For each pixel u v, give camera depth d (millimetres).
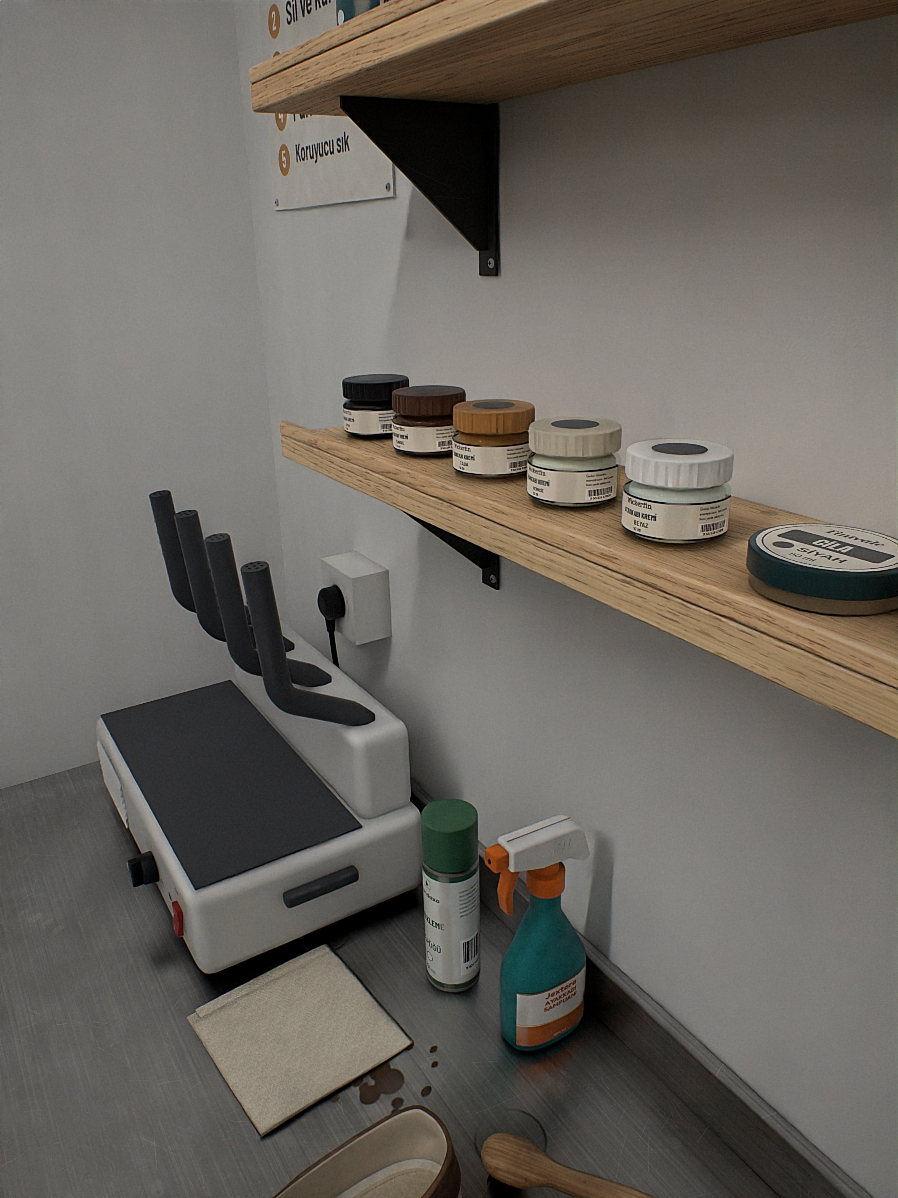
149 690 1281
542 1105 738
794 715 573
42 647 1180
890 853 532
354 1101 746
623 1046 792
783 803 597
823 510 522
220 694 1192
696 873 689
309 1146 708
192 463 1214
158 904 981
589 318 656
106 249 1075
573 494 538
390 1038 802
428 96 647
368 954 906
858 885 557
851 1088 596
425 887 827
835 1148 621
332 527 1149
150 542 1216
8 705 1178
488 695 903
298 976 871
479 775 956
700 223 551
